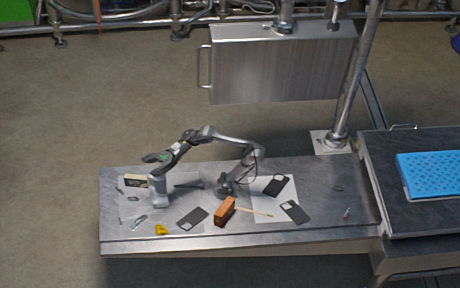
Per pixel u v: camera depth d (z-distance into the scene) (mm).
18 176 4132
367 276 3729
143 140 4357
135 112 4519
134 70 4789
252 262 3778
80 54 4892
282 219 3021
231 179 2948
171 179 3154
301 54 2770
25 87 4654
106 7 5271
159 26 5121
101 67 4803
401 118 4548
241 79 2888
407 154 3123
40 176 4138
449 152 3137
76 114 4494
